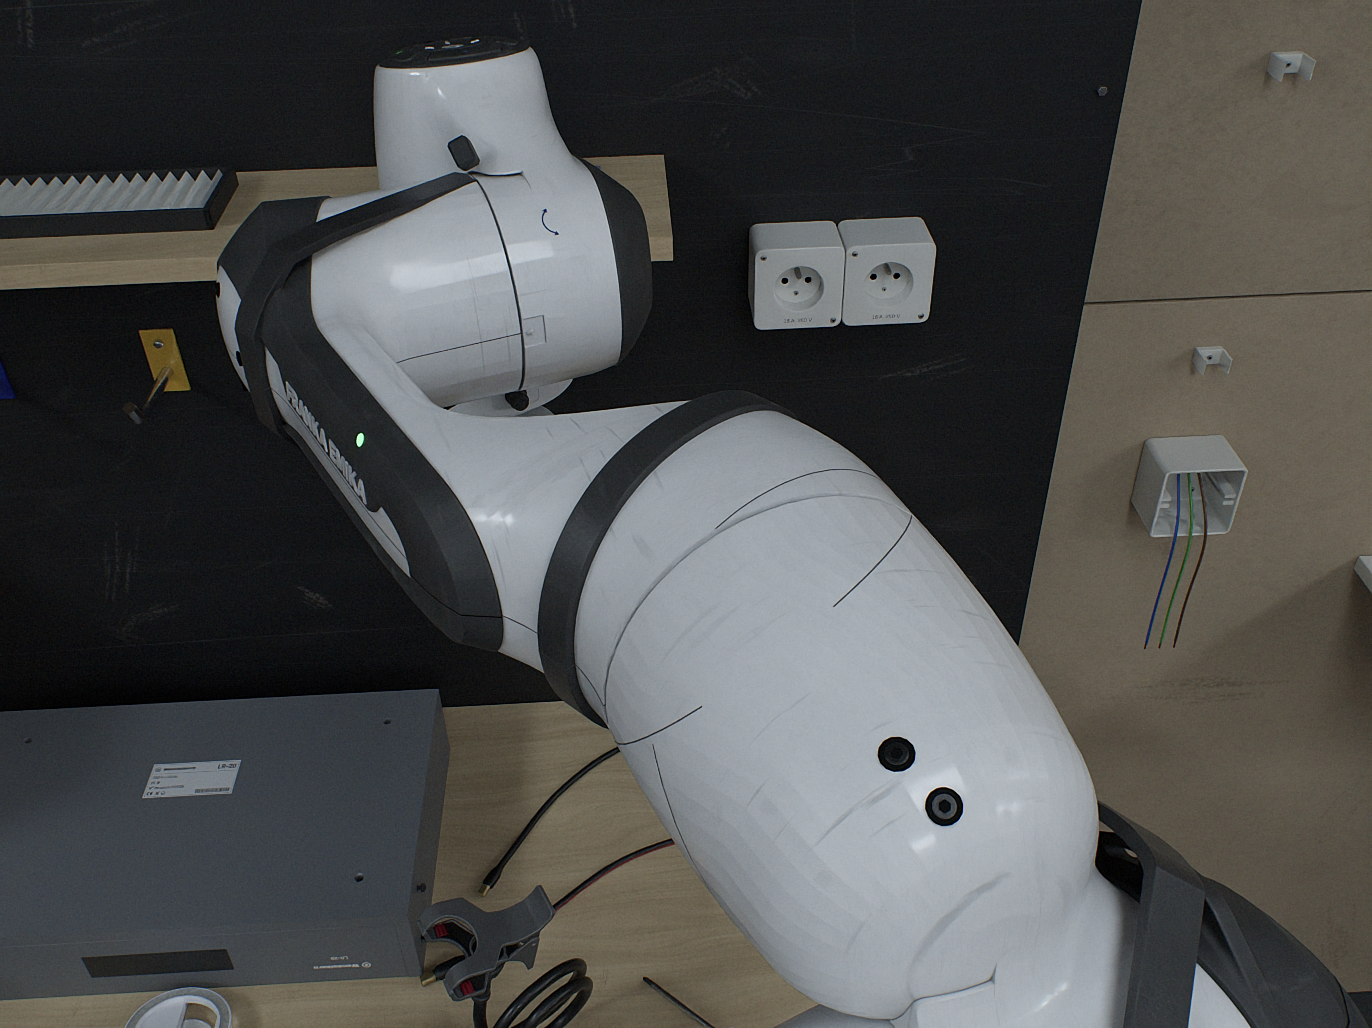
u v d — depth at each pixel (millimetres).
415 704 1233
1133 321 1198
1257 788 1627
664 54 948
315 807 1135
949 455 1186
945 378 1134
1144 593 1411
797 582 315
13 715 1234
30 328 1058
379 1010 1072
